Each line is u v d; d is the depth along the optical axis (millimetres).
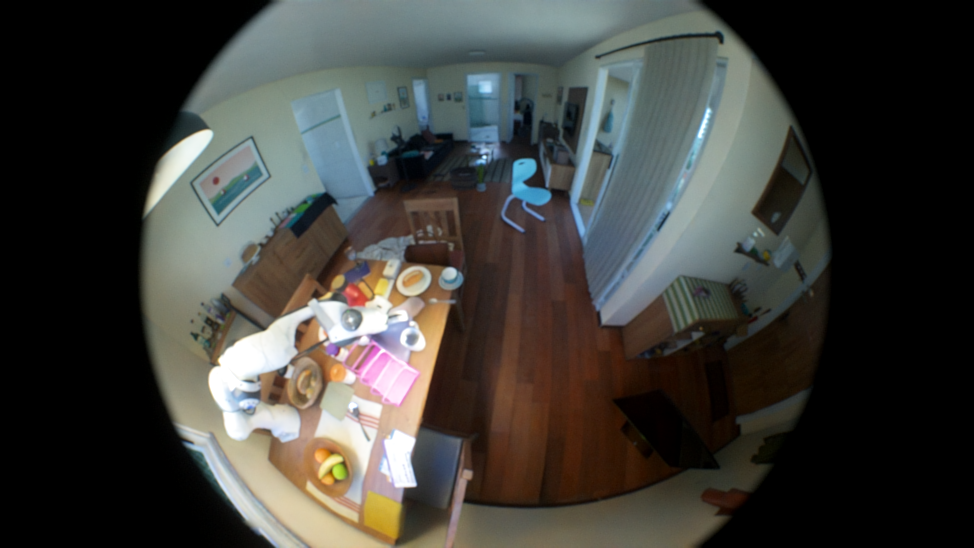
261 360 258
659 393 721
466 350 1513
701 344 1112
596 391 1253
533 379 1357
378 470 441
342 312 502
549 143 3469
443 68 3426
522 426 1135
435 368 1412
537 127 4596
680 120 508
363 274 1027
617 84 2991
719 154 365
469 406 1235
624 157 1156
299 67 712
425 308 908
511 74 3542
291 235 1405
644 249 1109
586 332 1582
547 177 2864
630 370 1322
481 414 1198
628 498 554
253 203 1051
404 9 513
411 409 620
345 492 310
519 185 2315
